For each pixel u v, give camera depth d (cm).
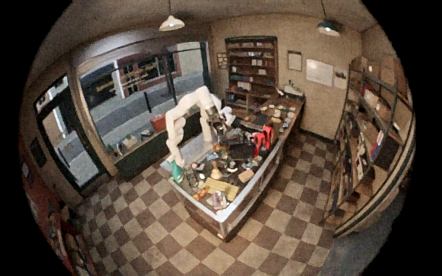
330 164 204.5
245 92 322.7
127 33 150.3
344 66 148.0
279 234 130.9
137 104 648.6
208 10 186.9
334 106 210.5
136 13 112.3
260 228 144.8
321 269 59.4
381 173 49.7
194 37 274.5
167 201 192.8
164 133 268.2
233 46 289.1
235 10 192.7
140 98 748.3
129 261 96.0
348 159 133.6
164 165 147.8
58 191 107.5
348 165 125.4
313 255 86.0
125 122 471.9
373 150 57.5
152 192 207.3
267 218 155.1
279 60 249.8
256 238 133.7
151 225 155.5
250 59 294.1
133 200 191.2
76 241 66.4
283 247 113.4
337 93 191.6
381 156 43.5
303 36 177.6
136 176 238.6
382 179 44.2
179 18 212.0
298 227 130.8
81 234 94.4
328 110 226.0
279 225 142.0
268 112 195.0
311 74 215.9
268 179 156.0
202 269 103.3
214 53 349.0
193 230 152.2
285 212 156.0
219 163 150.1
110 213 161.3
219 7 172.7
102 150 207.6
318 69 198.0
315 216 134.9
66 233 59.8
